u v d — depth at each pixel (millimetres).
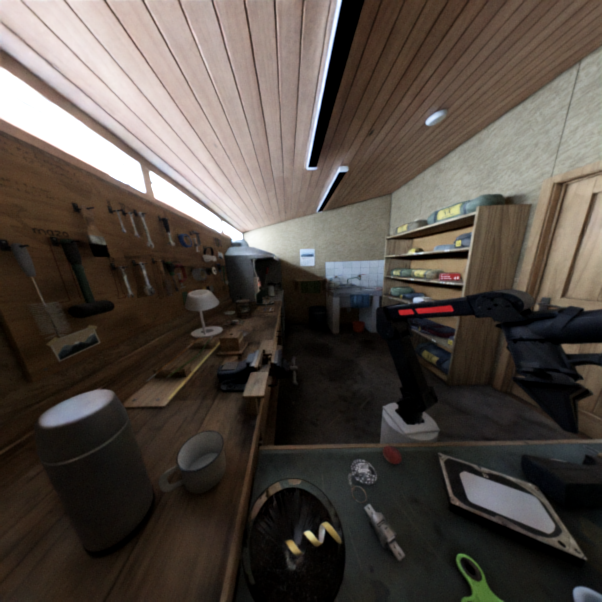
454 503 327
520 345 315
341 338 2799
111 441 261
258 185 1605
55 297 565
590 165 1033
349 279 3296
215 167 1213
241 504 328
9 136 503
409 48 752
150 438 464
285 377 653
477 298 369
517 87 1154
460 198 1819
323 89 805
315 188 1991
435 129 1407
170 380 690
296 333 3073
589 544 288
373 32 665
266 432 1107
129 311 822
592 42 948
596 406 1119
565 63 1049
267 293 2062
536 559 276
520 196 1357
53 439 226
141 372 770
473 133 1619
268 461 429
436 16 663
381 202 2997
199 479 337
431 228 1854
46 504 338
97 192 712
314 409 1438
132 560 269
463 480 360
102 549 271
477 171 1645
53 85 594
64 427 229
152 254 983
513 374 1500
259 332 1192
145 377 732
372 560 280
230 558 267
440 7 639
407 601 246
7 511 330
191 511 321
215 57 624
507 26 760
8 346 479
